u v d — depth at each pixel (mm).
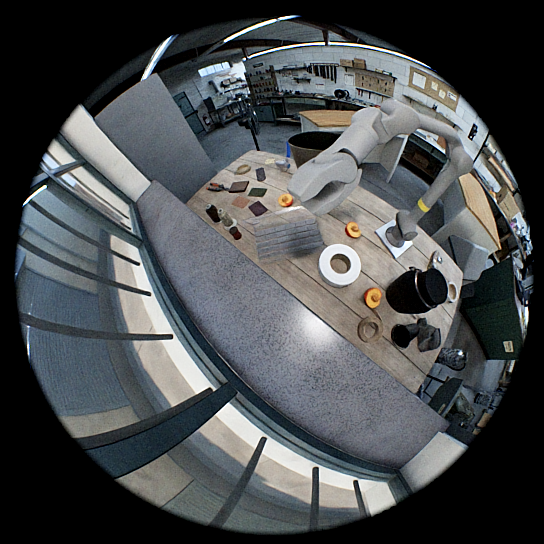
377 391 145
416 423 95
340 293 522
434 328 357
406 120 98
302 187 215
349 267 506
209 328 222
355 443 118
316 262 574
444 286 244
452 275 409
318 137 447
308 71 1074
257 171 812
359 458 101
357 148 175
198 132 3371
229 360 202
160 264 289
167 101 333
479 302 577
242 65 1694
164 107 356
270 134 2534
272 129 2636
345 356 174
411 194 1465
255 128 1058
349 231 548
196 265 263
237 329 214
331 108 1803
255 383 185
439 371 785
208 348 202
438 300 242
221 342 212
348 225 553
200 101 2395
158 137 498
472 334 707
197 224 297
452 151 95
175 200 357
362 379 158
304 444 120
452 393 228
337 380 165
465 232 573
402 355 396
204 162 891
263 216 689
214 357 193
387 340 436
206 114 2970
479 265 412
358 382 157
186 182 901
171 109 400
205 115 2981
